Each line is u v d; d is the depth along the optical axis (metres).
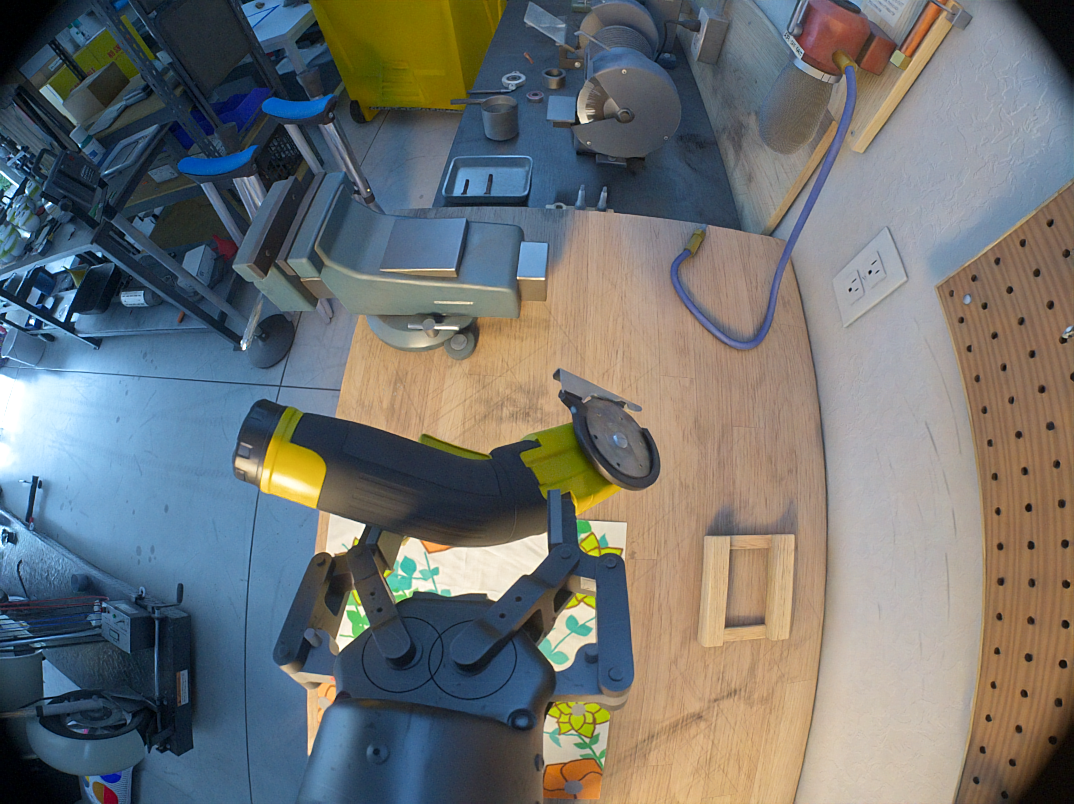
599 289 0.489
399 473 0.164
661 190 0.669
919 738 0.179
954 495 0.221
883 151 0.286
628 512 0.410
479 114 0.754
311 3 1.125
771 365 0.455
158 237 1.647
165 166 1.152
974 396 0.194
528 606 0.132
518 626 0.128
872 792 0.197
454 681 0.112
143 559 1.212
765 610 0.369
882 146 0.286
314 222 0.332
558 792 0.314
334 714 0.084
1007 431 0.163
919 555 0.248
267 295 0.416
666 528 0.403
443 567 0.396
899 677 0.228
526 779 0.080
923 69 0.199
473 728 0.083
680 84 0.795
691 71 0.821
